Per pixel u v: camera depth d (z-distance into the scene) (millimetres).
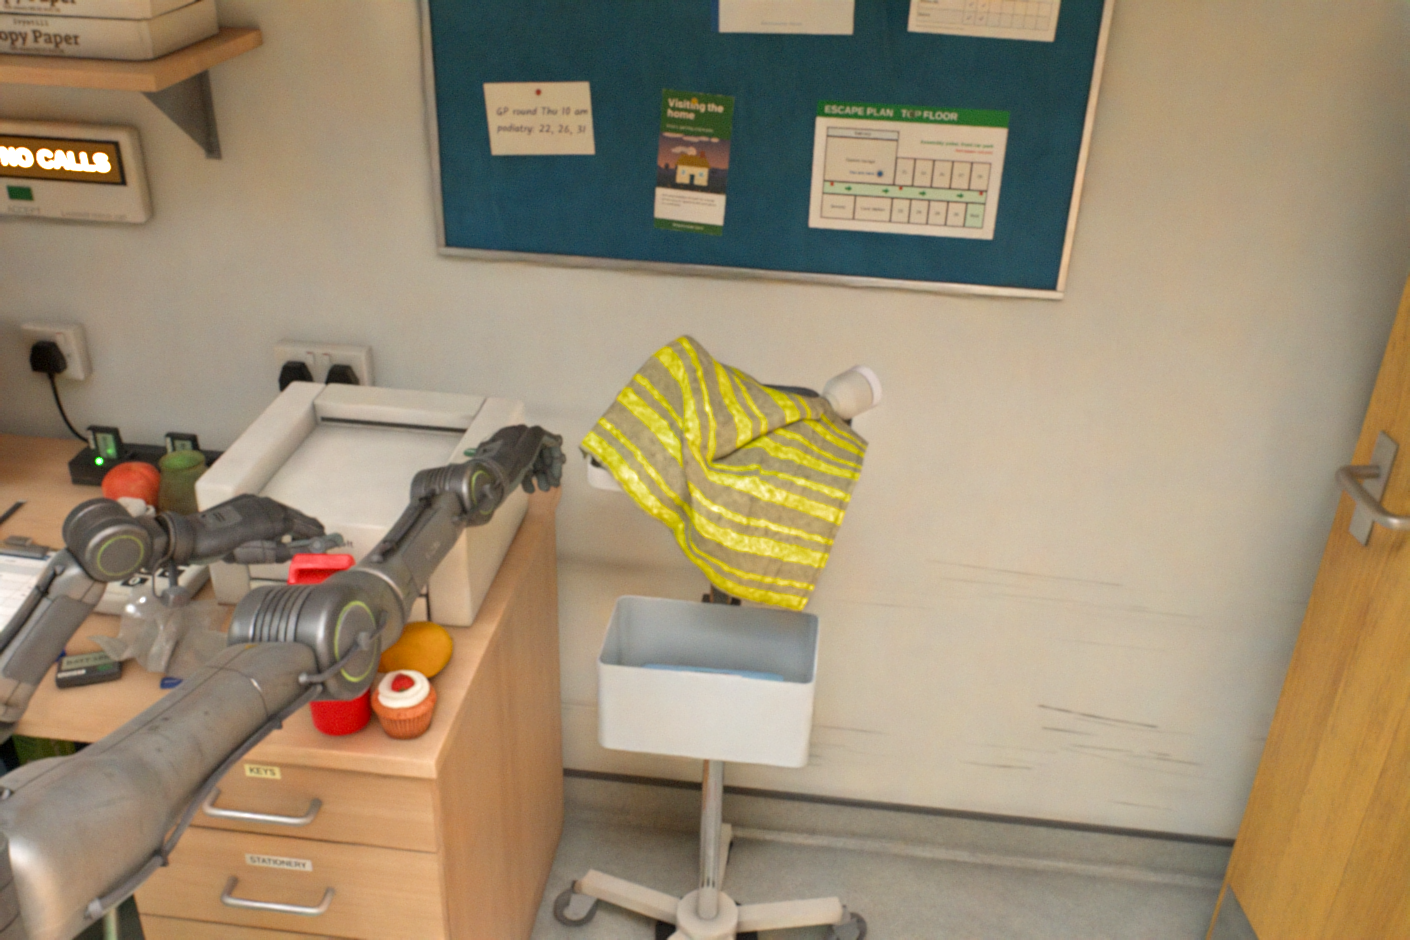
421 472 1436
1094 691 2206
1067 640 2164
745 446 1597
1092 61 1715
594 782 2436
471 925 1796
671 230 1893
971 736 2282
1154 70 1722
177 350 2099
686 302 1956
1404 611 1614
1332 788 1778
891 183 1821
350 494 1749
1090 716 2231
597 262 1924
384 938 1683
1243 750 2228
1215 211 1800
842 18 1725
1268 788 1955
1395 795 1632
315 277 2008
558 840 2403
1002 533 2081
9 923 748
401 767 1522
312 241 1980
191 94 1850
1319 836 1811
